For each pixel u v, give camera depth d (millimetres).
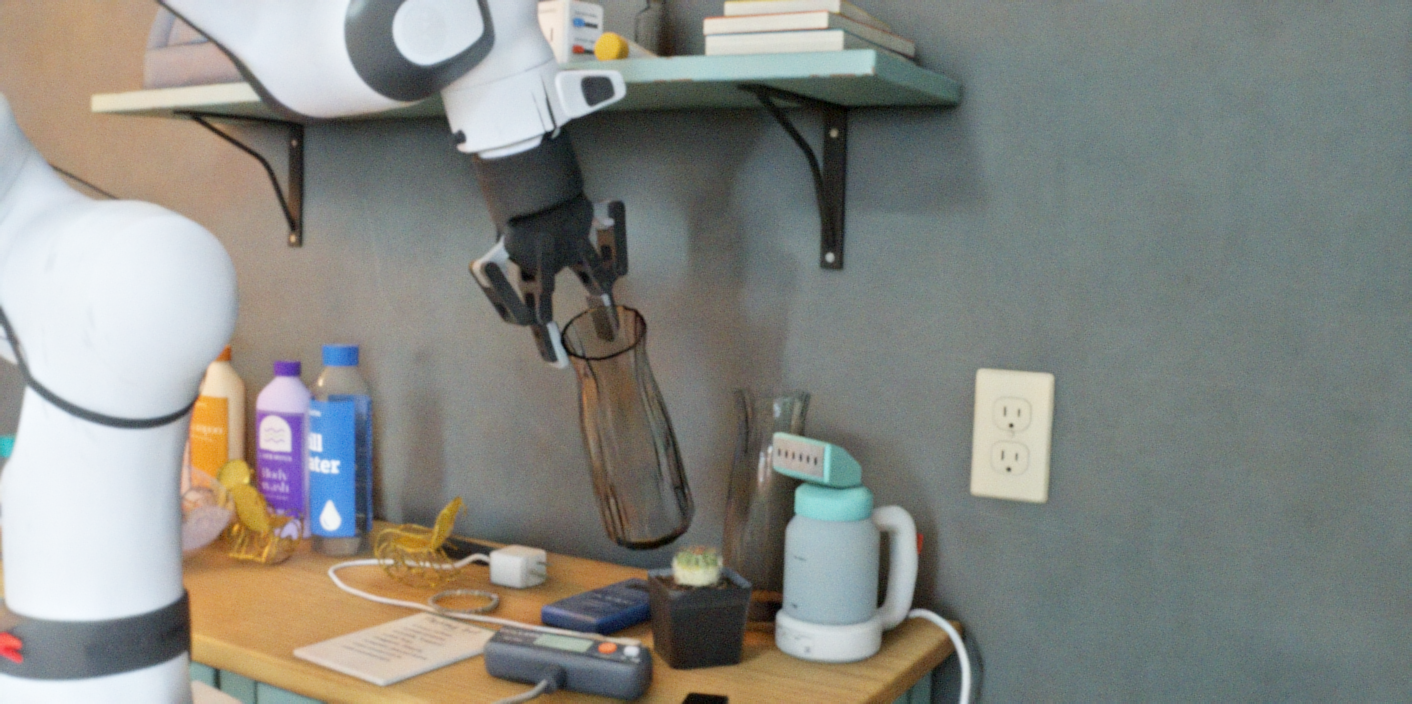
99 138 1725
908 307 1182
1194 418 1065
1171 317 1070
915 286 1178
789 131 1114
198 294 695
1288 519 1032
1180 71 1053
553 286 976
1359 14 982
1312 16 999
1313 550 1023
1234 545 1054
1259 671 1048
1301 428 1024
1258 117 1026
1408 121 970
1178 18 1051
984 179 1141
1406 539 987
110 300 668
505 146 931
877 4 1178
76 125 1750
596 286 1013
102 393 699
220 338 720
